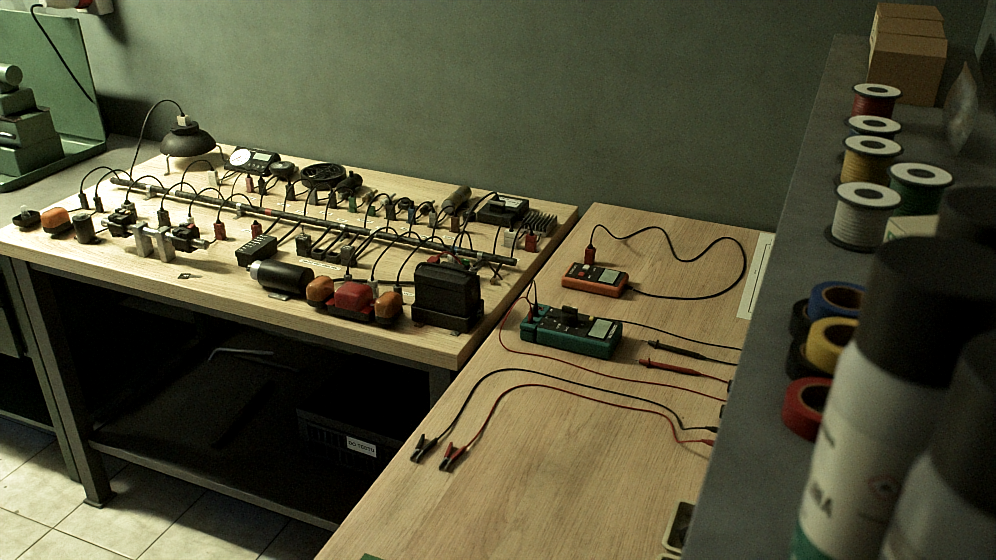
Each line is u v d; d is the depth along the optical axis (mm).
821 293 695
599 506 1223
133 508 2443
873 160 953
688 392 1465
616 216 2094
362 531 1177
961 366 294
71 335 2909
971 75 1413
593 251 1854
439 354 1611
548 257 2210
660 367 1522
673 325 1654
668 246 1953
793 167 1950
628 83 2011
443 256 1943
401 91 2266
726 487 549
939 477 306
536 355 1557
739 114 1943
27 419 2517
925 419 359
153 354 2813
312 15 2265
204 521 2401
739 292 1770
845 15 1763
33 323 2149
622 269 1854
